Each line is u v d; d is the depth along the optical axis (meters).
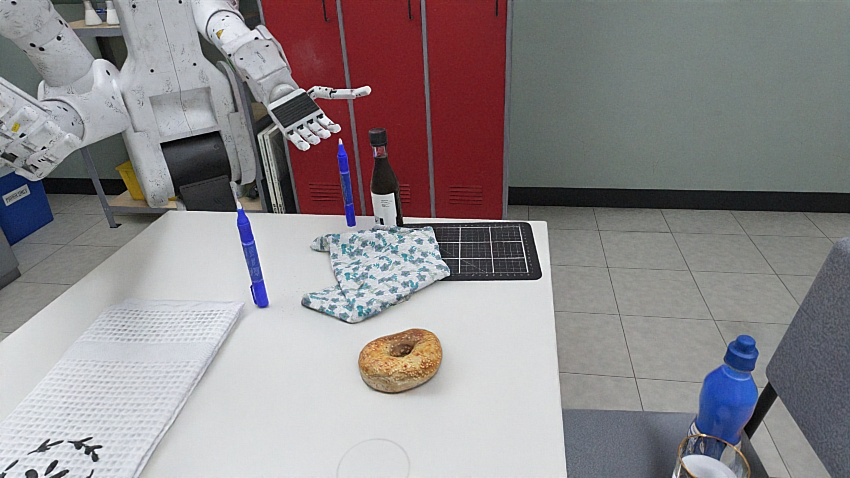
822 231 2.280
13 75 2.726
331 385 0.608
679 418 0.865
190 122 1.056
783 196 2.412
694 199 2.483
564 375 1.620
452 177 2.130
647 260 2.150
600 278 2.056
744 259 2.122
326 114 2.083
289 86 0.989
